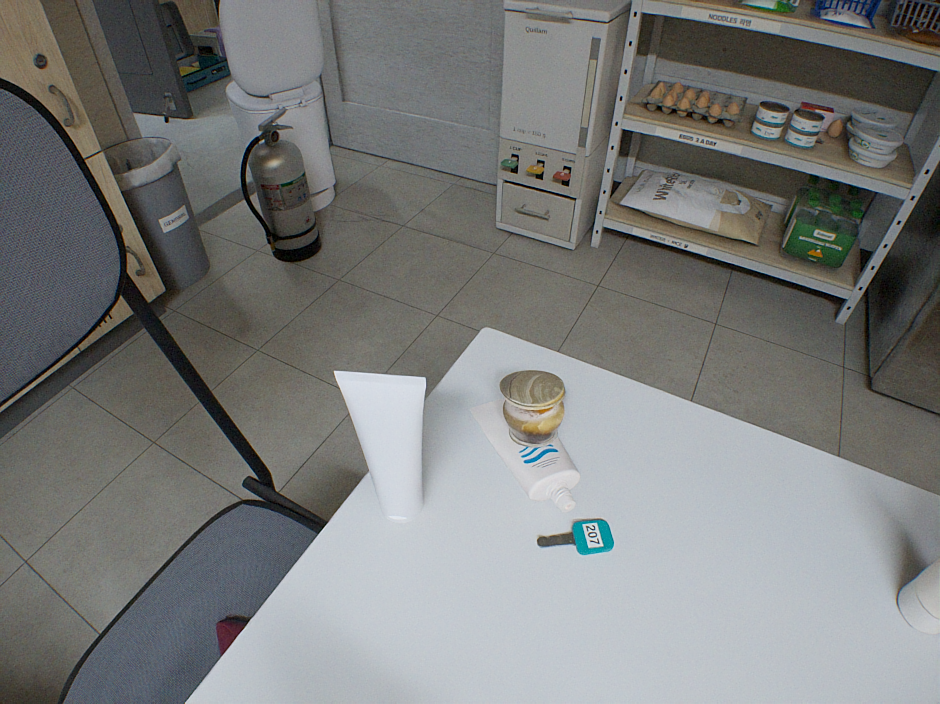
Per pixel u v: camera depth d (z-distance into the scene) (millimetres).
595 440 455
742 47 1624
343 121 2501
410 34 2052
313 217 1879
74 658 983
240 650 338
